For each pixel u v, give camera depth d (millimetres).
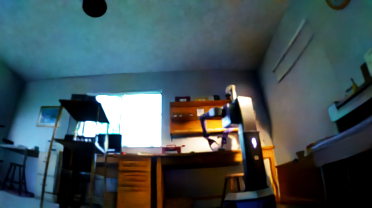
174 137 2906
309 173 1299
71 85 3431
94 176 1794
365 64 955
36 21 2144
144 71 3487
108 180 2591
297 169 1494
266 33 2586
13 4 1774
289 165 1647
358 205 678
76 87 3403
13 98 3176
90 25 2389
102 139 2693
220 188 2507
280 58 2411
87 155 1832
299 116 2074
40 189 1931
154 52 3013
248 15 2301
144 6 2187
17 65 2981
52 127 3006
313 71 1756
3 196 1344
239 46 2887
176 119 2932
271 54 2766
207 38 2740
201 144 2840
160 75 3467
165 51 3000
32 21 2126
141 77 3458
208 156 2168
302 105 2008
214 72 3473
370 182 800
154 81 3407
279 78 2545
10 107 3071
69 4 2011
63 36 2507
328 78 1508
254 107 3109
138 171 2112
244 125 1739
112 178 2607
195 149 2806
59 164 2181
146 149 2823
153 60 3201
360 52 1036
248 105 1871
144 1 2117
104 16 2276
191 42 2820
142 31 2582
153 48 2924
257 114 3044
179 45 2878
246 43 2816
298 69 2059
